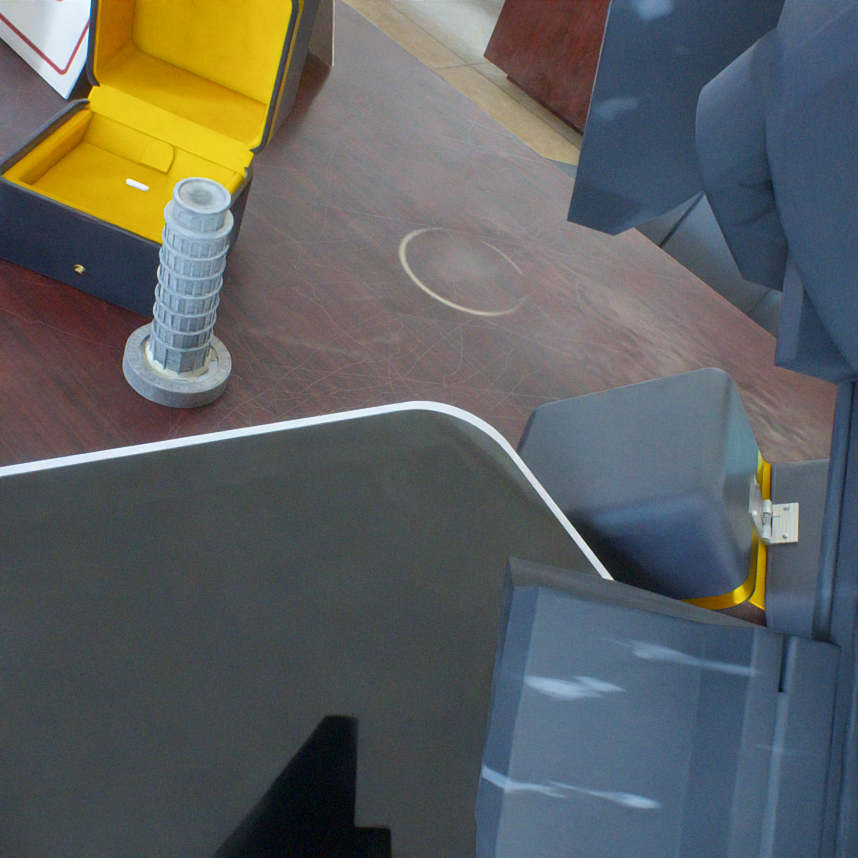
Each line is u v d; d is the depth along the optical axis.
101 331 0.338
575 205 0.174
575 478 0.292
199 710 0.185
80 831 0.162
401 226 0.452
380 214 0.453
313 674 0.199
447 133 0.535
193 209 0.275
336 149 0.481
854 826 0.080
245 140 0.383
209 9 0.379
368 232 0.439
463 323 0.414
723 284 0.819
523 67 2.391
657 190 0.164
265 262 0.397
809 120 0.069
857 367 0.072
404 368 0.379
